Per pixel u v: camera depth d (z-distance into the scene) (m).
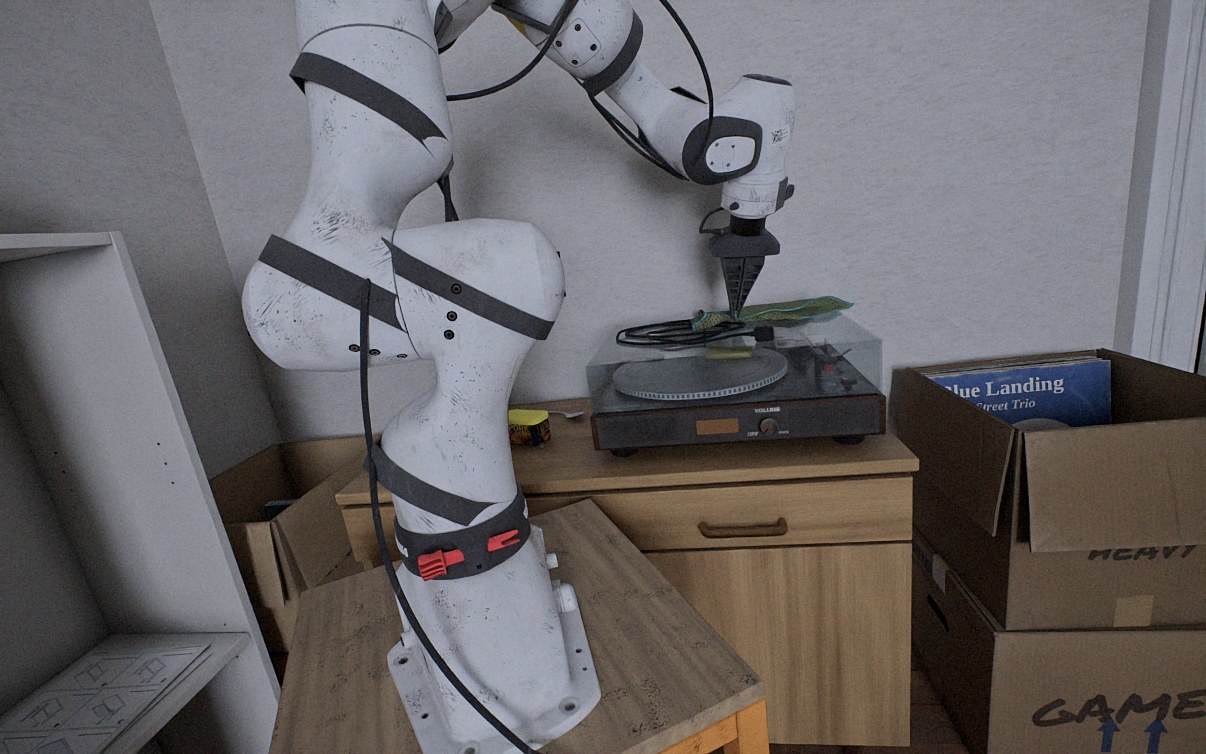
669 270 1.147
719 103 0.716
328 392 1.346
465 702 0.406
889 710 0.830
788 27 0.997
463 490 0.448
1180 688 0.809
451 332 0.416
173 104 1.185
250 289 0.403
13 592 0.810
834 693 0.836
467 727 0.409
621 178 1.110
